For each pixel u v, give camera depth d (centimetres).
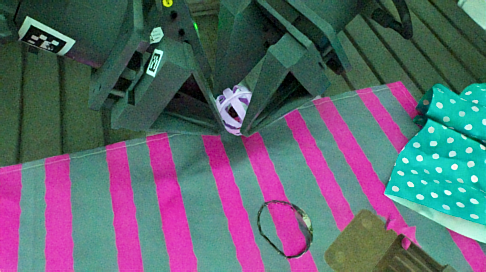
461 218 42.3
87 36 21.0
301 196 43.2
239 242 39.5
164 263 37.7
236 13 27.6
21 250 37.6
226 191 43.0
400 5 22.7
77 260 37.4
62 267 36.9
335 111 51.5
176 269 37.5
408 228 40.8
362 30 62.8
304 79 26.3
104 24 21.1
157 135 47.2
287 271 38.0
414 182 43.8
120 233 39.3
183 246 38.9
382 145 48.4
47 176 42.8
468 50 61.4
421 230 41.6
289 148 47.2
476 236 40.7
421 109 50.9
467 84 56.5
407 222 42.0
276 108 30.9
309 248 39.6
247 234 40.0
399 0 22.4
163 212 41.0
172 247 38.7
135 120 23.3
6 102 49.0
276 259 38.7
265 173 44.6
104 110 50.7
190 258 38.2
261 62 56.7
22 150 46.1
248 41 30.5
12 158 44.0
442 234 41.5
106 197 41.7
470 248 40.7
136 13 20.3
